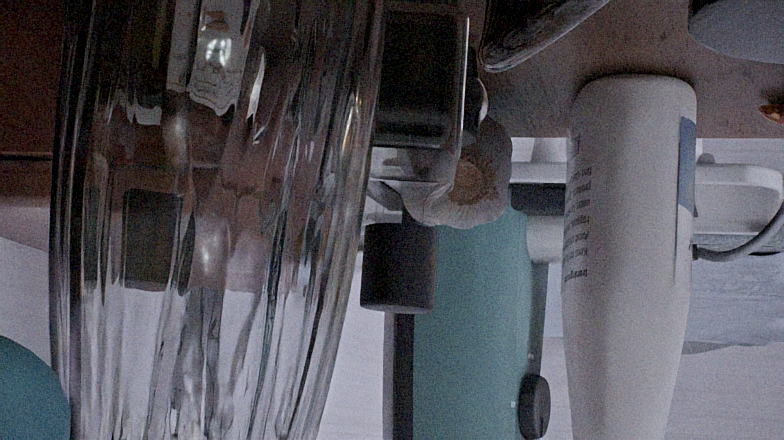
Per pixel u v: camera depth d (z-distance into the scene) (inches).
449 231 29.77
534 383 30.09
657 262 19.98
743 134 24.08
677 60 19.90
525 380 30.21
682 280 20.17
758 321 51.23
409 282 16.08
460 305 29.58
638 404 20.25
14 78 18.31
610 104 20.53
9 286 26.72
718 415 71.06
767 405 70.46
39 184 17.95
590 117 20.83
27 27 18.40
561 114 23.57
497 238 29.72
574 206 21.08
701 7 11.83
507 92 22.36
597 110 20.73
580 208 20.79
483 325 29.54
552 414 73.48
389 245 16.16
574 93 22.13
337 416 47.23
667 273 20.00
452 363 29.53
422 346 29.74
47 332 28.16
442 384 29.58
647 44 19.23
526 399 29.87
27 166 18.05
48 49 18.27
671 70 20.43
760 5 11.61
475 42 19.26
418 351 29.77
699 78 20.76
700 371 71.70
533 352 31.07
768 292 42.10
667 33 18.67
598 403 20.41
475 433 29.54
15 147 18.12
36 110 18.15
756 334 55.06
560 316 54.60
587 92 21.08
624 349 20.05
